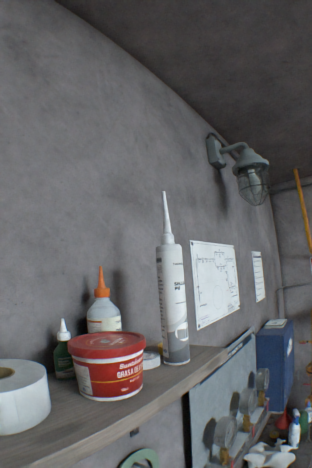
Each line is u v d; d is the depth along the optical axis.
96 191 0.532
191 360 0.408
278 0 0.508
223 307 0.935
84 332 0.440
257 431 1.055
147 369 0.381
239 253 1.194
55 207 0.443
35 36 0.445
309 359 1.779
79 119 0.524
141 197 0.653
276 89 0.927
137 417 0.244
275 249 1.990
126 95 0.683
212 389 0.712
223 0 0.534
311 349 1.786
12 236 0.368
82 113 0.533
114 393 0.272
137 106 0.718
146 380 0.335
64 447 0.170
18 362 0.281
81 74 0.548
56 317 0.402
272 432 1.133
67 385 0.317
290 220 2.063
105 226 0.535
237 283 1.098
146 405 0.259
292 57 0.735
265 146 1.457
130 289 0.559
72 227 0.466
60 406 0.251
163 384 0.317
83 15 0.565
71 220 0.467
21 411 0.194
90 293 0.470
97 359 0.275
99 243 0.513
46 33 0.471
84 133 0.530
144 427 0.497
